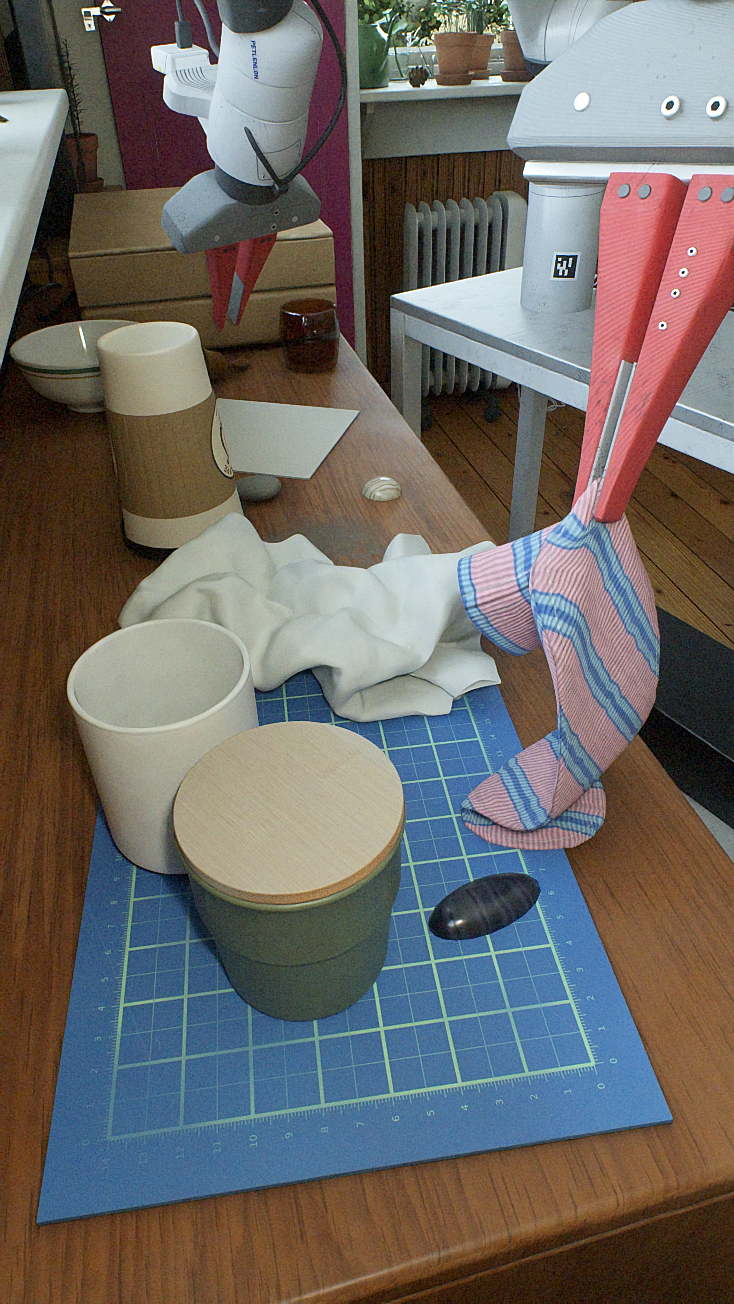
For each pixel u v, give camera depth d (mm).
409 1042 326
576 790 366
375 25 2099
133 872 393
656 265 293
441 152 2380
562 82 293
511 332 1028
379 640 454
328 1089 313
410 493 692
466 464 2415
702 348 296
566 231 1024
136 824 360
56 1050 331
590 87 287
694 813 418
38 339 863
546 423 2630
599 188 1007
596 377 305
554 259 1045
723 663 1173
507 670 509
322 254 934
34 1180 294
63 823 422
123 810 358
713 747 1045
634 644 361
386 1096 311
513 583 337
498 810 393
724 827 1073
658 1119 302
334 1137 300
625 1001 341
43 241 1317
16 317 1202
